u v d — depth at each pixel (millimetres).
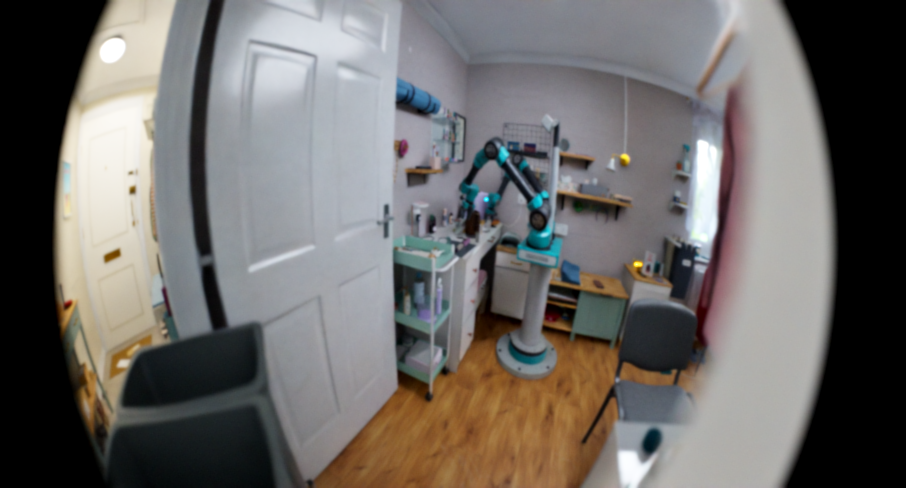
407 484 981
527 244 1599
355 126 977
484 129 2519
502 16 1552
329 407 1001
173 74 271
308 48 674
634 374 1583
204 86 446
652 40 1121
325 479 909
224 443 285
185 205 407
